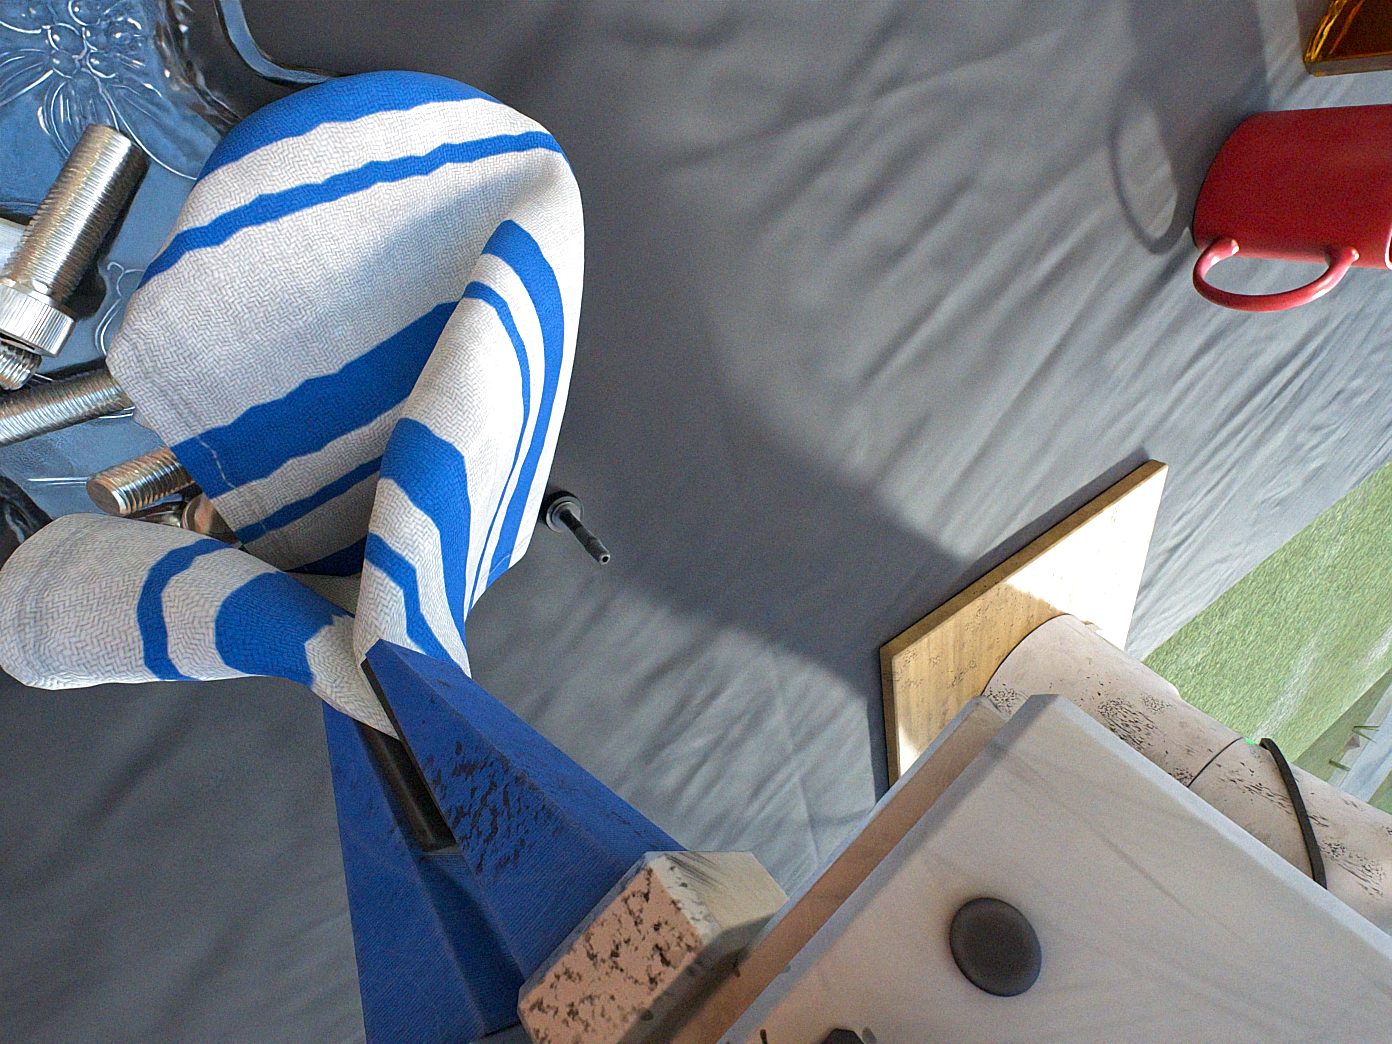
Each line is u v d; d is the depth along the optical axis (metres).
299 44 0.181
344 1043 0.364
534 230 0.176
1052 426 0.453
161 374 0.156
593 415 0.275
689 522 0.326
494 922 0.085
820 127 0.270
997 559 0.493
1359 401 0.747
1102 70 0.334
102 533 0.124
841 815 0.546
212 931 0.290
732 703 0.406
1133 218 0.399
